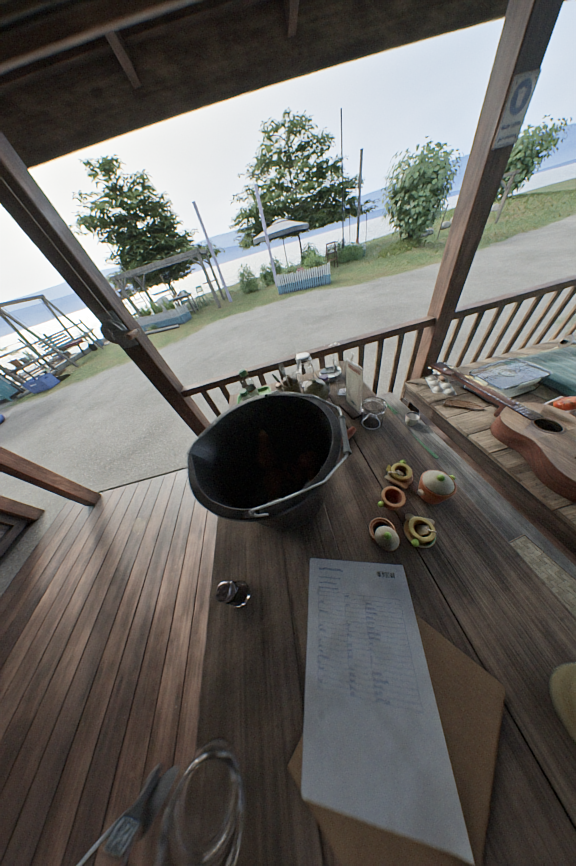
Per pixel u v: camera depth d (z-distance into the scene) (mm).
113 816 632
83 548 1409
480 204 751
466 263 892
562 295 2513
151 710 789
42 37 433
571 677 232
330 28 889
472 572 373
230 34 859
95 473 2005
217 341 4404
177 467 1800
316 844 228
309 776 259
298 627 374
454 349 2167
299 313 4555
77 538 1483
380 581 393
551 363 1049
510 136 634
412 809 229
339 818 235
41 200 589
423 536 414
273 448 617
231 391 2597
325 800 245
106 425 2717
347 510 511
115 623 1037
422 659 309
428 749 254
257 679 337
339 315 3834
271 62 924
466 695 278
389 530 409
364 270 6685
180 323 7108
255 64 921
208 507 312
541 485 712
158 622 1002
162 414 2575
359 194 8802
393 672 308
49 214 604
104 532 1469
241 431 533
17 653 1028
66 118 927
